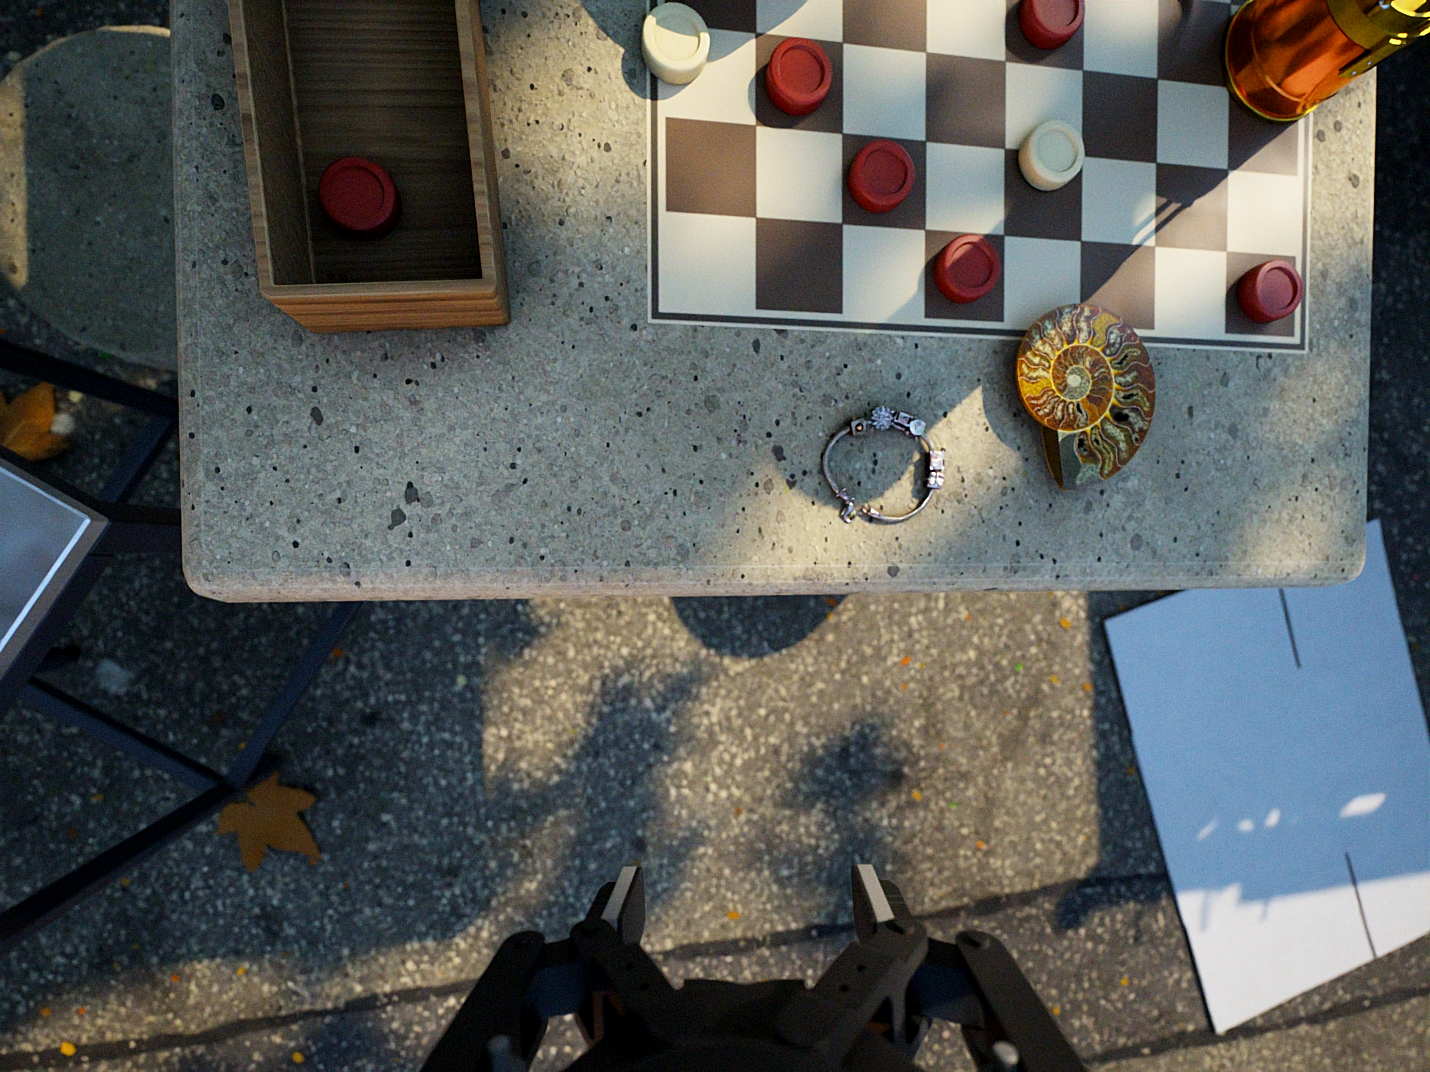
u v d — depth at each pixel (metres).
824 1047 0.122
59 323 0.561
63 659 0.926
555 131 0.325
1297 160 0.387
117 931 0.975
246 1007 1.004
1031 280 0.364
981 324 0.361
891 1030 0.149
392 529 0.319
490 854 1.051
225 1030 0.999
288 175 0.291
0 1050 0.956
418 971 1.039
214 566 0.308
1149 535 0.379
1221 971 1.247
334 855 1.017
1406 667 1.294
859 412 0.352
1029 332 0.351
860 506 0.353
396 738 1.026
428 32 0.311
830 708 1.129
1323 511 0.396
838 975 0.146
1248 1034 1.268
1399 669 1.292
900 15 0.350
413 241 0.312
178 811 0.778
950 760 1.164
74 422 0.951
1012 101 0.360
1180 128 0.375
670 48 0.323
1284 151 0.386
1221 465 0.385
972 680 1.166
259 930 1.004
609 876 1.080
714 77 0.336
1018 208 0.362
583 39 0.326
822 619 1.123
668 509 0.338
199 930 0.991
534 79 0.323
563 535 0.331
